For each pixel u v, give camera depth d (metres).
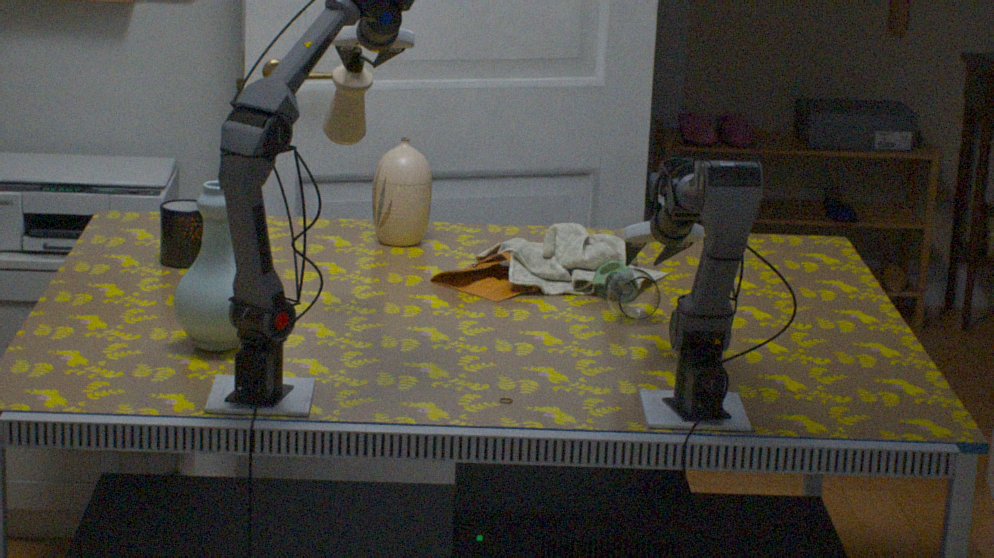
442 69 4.421
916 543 4.689
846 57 6.287
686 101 6.311
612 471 3.742
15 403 3.086
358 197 4.444
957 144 6.372
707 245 2.975
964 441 3.100
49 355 3.302
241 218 3.024
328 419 3.076
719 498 4.290
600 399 3.211
